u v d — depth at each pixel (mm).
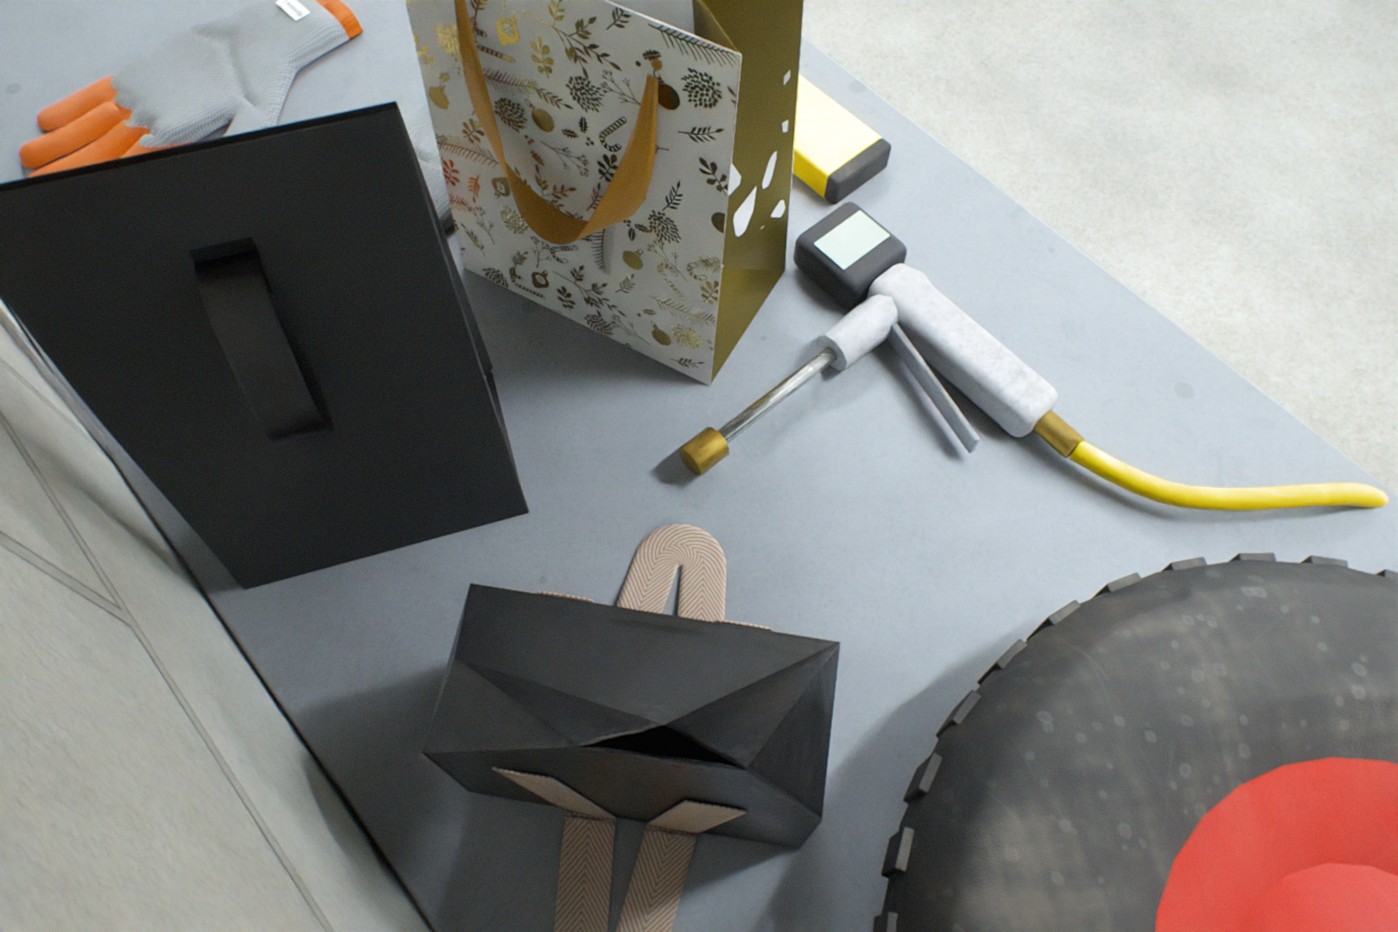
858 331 595
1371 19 2014
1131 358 619
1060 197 1797
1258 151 1851
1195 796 421
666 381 608
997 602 547
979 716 449
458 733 398
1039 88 1919
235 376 397
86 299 380
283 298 404
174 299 391
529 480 577
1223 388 610
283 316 400
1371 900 423
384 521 533
